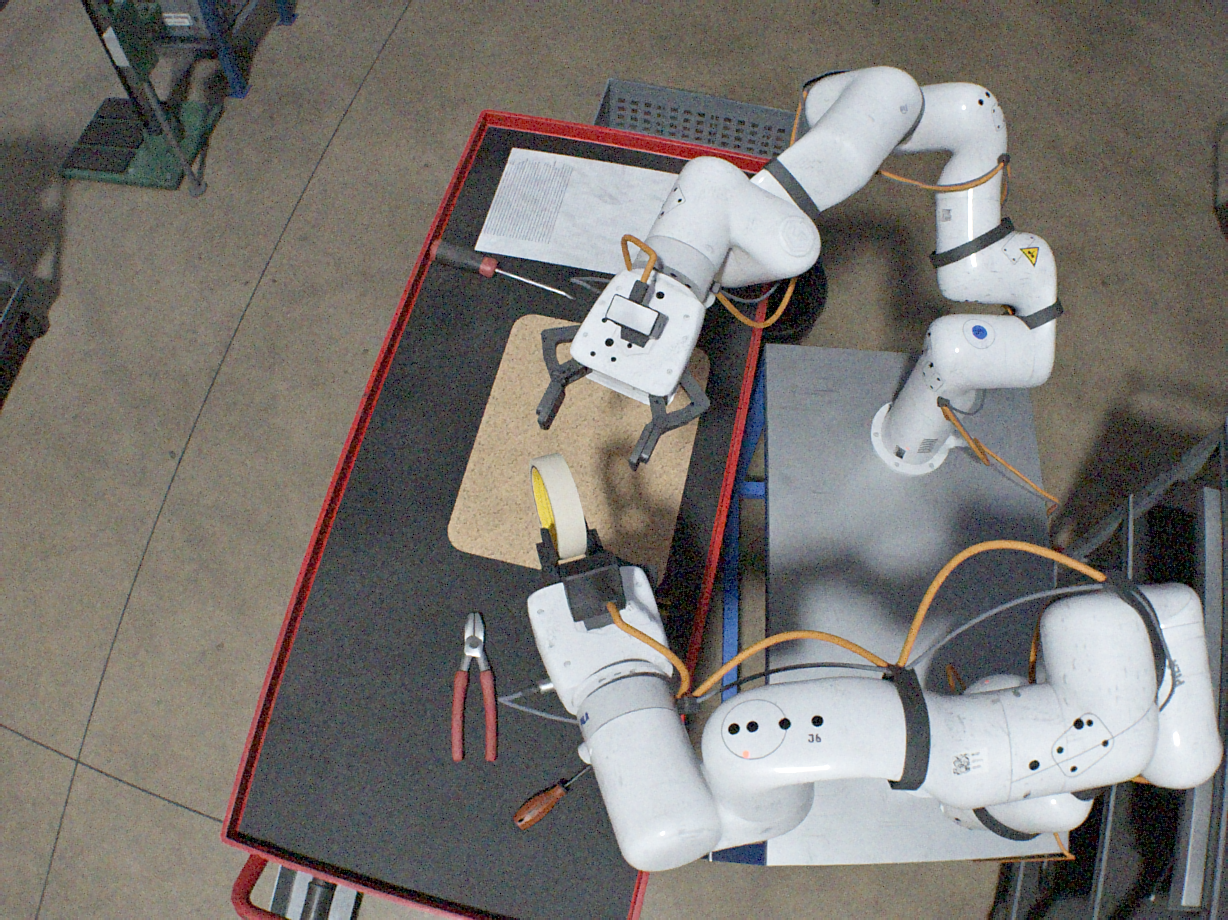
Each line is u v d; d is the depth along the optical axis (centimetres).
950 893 180.9
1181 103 282.3
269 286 238.1
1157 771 64.4
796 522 133.6
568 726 109.9
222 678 195.9
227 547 208.5
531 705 110.8
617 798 63.1
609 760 64.9
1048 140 268.6
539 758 108.2
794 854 114.7
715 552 116.3
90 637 197.8
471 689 111.4
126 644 197.7
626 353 82.9
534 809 103.3
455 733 107.9
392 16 282.9
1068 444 225.1
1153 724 57.9
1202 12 308.3
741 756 57.9
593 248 137.9
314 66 273.1
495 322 132.3
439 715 109.9
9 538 206.7
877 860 114.4
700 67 274.2
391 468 122.8
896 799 117.8
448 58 274.1
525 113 264.3
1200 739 63.0
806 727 58.0
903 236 249.6
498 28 280.2
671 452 124.5
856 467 137.3
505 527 119.7
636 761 63.7
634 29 280.9
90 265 241.1
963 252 108.8
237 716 192.6
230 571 206.2
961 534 133.4
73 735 187.9
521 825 102.8
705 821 61.1
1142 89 283.3
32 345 230.0
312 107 265.3
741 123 264.7
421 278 134.9
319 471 217.0
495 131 147.3
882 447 137.6
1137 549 156.5
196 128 257.3
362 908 177.1
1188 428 228.3
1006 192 110.5
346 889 178.2
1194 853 104.1
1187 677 64.3
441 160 256.4
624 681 68.2
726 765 58.2
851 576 130.5
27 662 194.1
